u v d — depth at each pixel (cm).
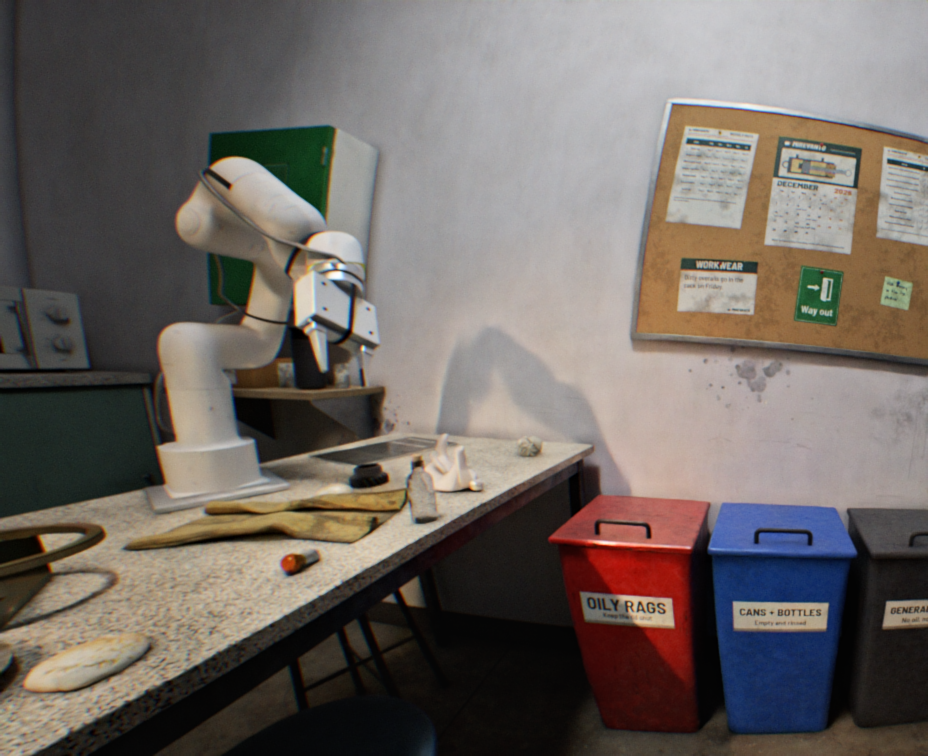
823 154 103.8
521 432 101.4
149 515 23.4
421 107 70.0
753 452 120.0
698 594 99.6
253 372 57.1
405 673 82.9
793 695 101.4
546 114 82.3
